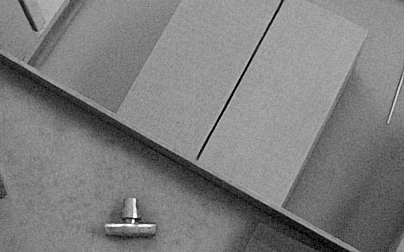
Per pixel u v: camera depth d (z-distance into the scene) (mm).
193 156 855
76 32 1012
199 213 652
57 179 661
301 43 888
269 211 644
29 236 648
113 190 658
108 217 652
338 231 940
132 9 1020
